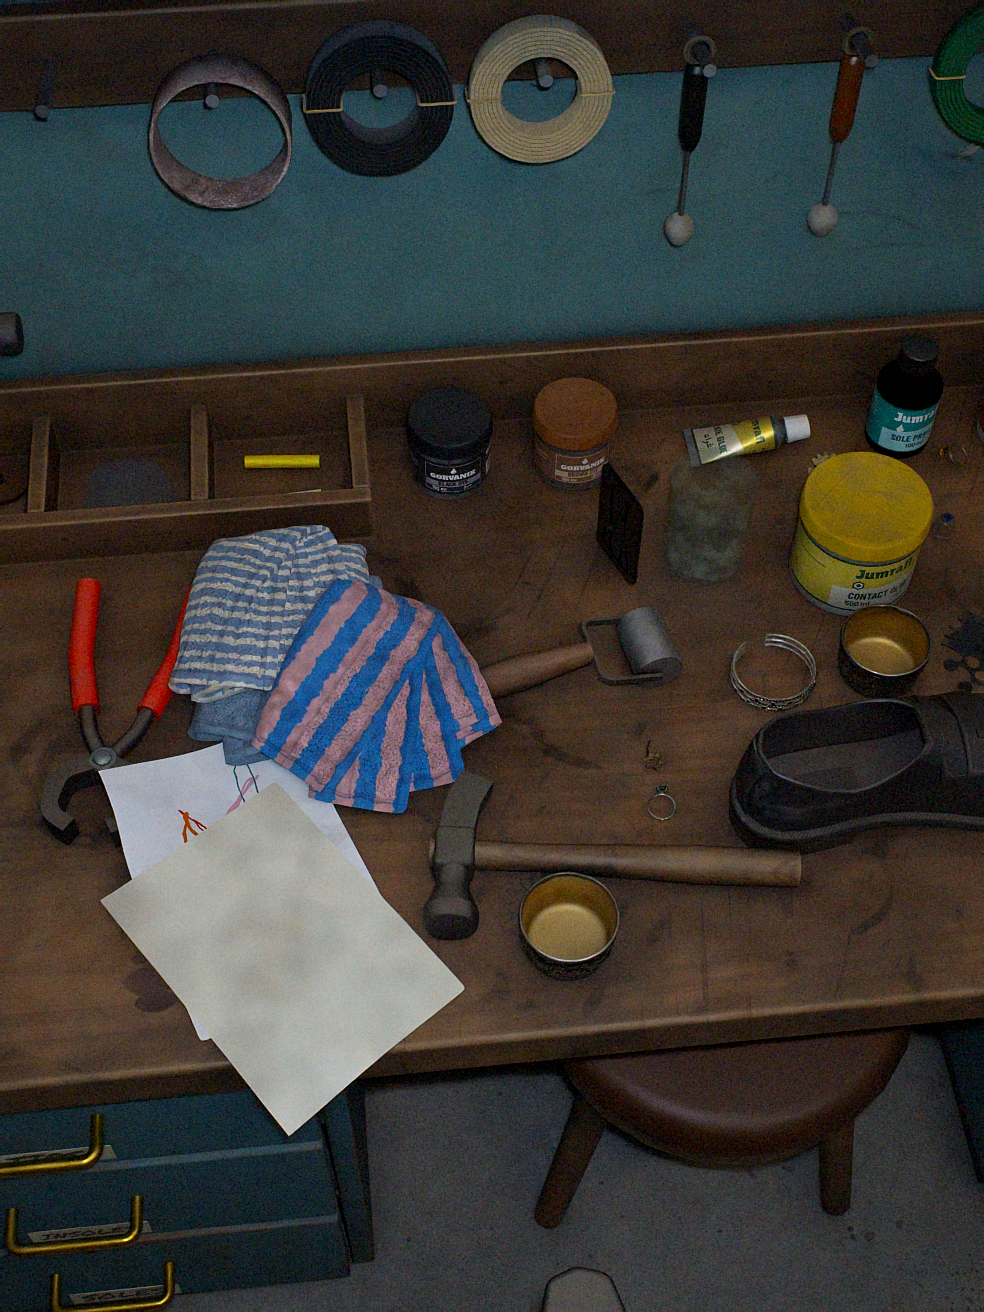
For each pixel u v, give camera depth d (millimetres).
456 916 1140
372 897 1185
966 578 1353
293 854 1204
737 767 1250
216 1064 1117
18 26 1102
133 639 1314
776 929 1174
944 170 1305
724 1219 1679
